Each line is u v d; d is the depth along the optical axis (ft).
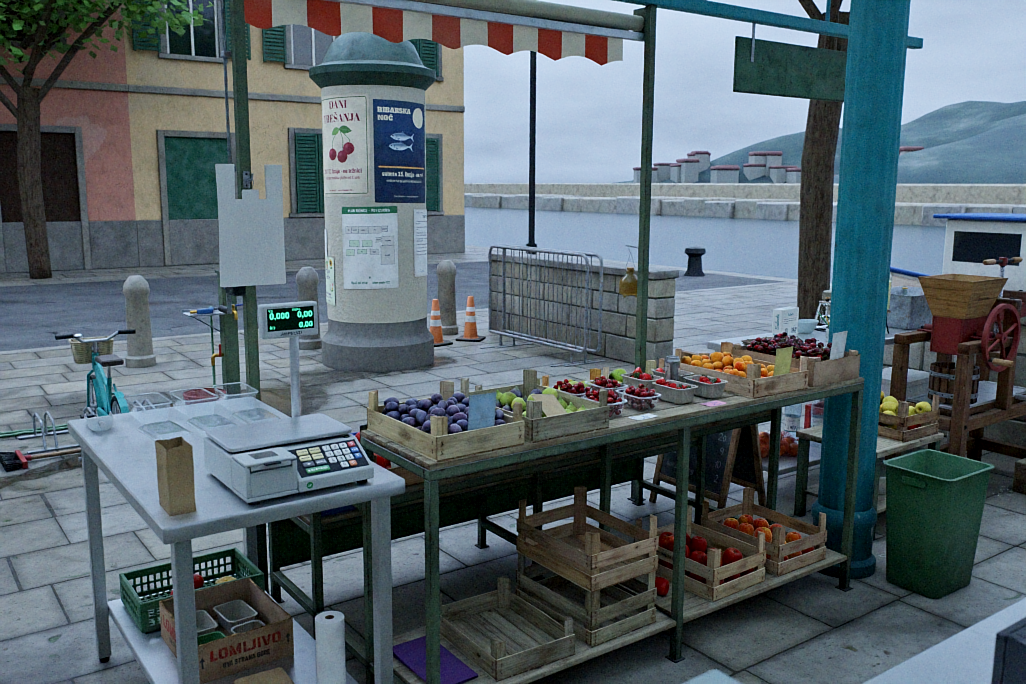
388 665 8.123
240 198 10.750
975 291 14.791
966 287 14.754
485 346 29.970
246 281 10.759
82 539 13.558
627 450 11.161
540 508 12.119
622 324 27.356
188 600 6.961
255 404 10.450
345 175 25.149
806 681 9.777
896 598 11.764
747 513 12.708
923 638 10.724
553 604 9.928
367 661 9.329
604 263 28.526
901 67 11.367
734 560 10.994
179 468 6.936
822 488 12.510
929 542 11.640
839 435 12.210
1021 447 16.788
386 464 9.574
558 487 14.148
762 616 11.250
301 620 11.080
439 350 29.199
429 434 8.004
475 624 9.956
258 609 9.683
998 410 15.509
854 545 12.315
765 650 10.426
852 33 11.506
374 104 24.707
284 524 11.527
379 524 7.861
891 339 16.152
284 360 27.400
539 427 8.569
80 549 13.188
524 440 8.636
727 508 12.521
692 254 53.574
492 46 13.100
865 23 11.328
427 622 8.177
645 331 14.901
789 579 11.226
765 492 15.814
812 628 10.952
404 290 25.896
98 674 9.837
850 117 11.630
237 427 7.976
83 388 23.517
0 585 11.995
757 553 10.971
